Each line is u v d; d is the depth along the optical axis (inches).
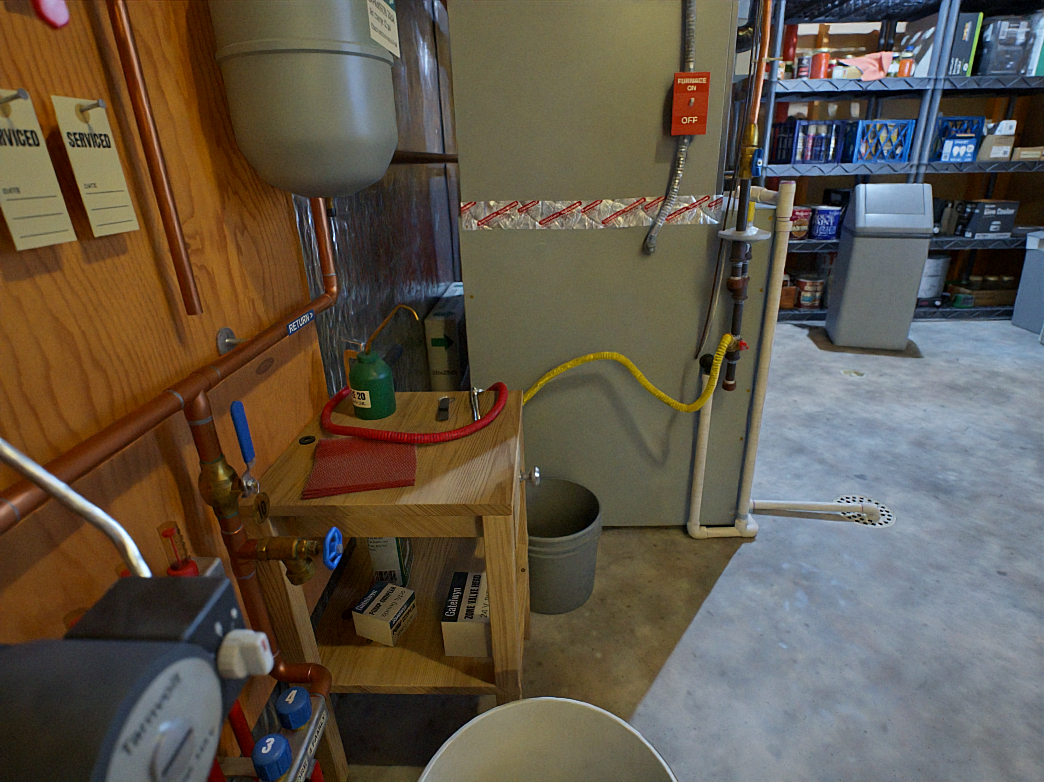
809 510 62.72
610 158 46.37
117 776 8.27
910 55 111.97
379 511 27.14
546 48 43.36
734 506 59.35
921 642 45.72
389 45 26.15
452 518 29.86
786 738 38.60
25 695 8.60
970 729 38.48
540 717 27.08
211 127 25.73
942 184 149.10
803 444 78.11
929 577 52.75
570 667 44.88
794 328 130.22
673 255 49.25
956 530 59.14
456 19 42.77
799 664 44.29
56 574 17.11
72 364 17.91
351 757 38.38
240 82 23.35
